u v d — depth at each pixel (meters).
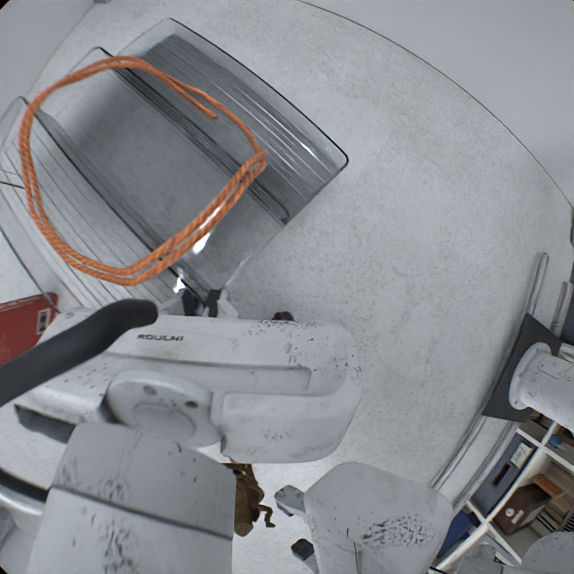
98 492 0.051
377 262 0.305
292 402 0.103
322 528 0.110
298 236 0.289
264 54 0.255
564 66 0.136
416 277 0.315
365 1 0.215
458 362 0.342
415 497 0.099
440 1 0.166
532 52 0.155
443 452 0.365
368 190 0.293
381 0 0.204
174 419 0.109
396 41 0.268
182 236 0.172
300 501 0.151
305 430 0.106
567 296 0.351
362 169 0.289
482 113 0.302
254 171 0.202
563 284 0.366
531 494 0.513
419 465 0.361
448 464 0.363
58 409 0.100
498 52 0.191
